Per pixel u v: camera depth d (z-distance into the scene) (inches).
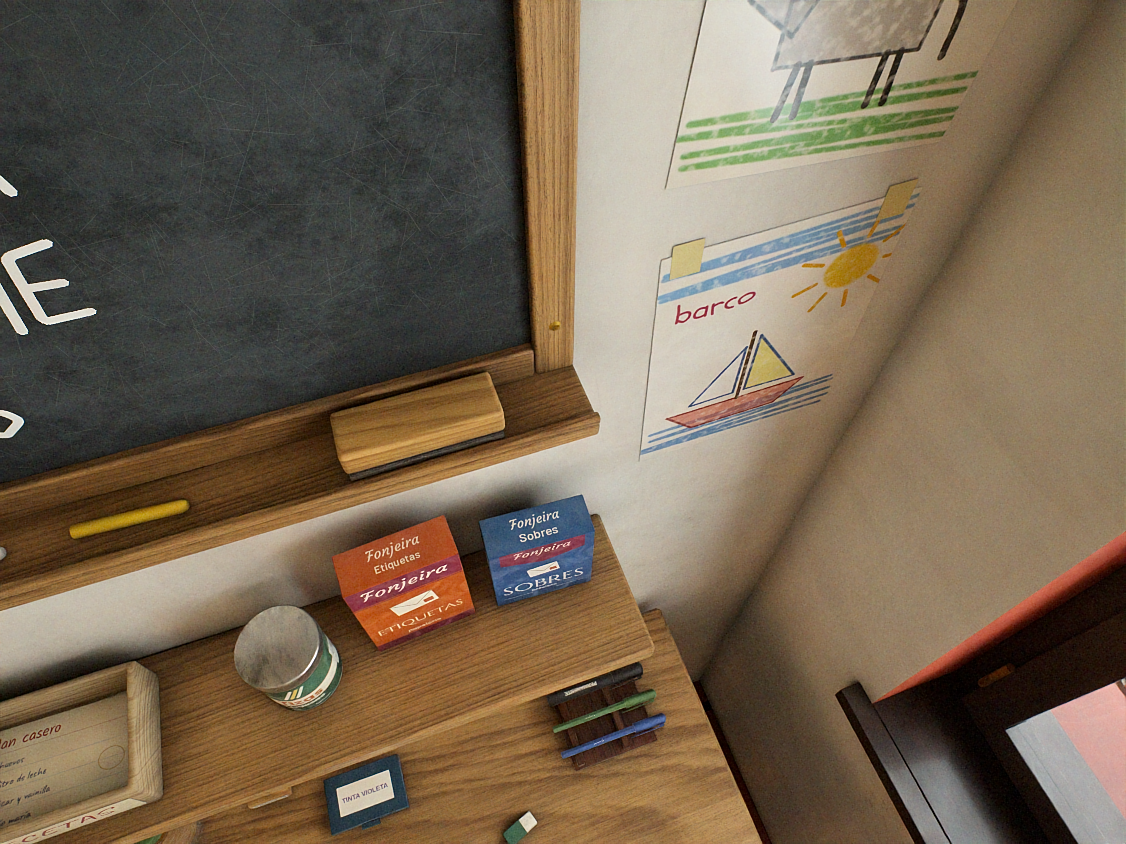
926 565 30.82
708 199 18.87
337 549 26.84
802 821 53.66
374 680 27.83
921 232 23.24
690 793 38.37
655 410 26.45
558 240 17.16
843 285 24.08
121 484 18.84
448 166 14.94
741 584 48.49
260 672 24.54
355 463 18.53
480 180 15.47
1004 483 25.29
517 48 13.28
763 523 40.29
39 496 18.17
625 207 18.13
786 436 32.16
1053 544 23.96
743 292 22.53
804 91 17.05
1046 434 23.01
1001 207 22.27
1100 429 21.13
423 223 15.87
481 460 19.63
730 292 22.30
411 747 39.64
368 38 12.42
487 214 16.25
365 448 18.38
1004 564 26.38
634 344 22.86
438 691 27.61
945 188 21.84
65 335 15.09
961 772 36.76
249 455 19.64
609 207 17.95
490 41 13.16
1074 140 19.48
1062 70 19.26
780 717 52.08
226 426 18.75
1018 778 34.72
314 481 19.20
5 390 15.68
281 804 38.11
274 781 25.89
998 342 23.83
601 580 30.06
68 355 15.50
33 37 10.81
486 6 12.65
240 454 19.47
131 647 27.52
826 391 29.86
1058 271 21.01
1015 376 23.55
